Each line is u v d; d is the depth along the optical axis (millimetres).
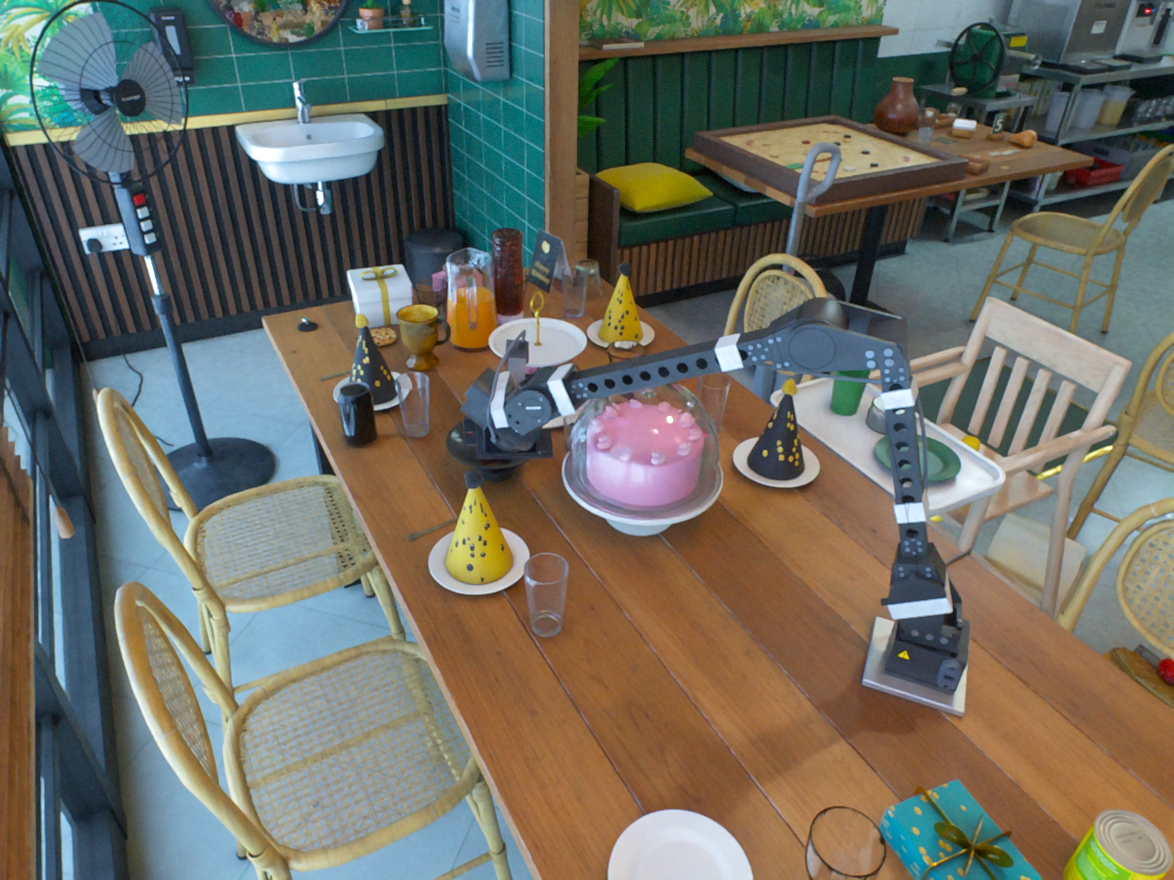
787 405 1563
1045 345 1902
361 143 3103
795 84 4243
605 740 1137
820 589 1383
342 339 2061
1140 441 2304
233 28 3067
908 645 1184
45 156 3004
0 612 949
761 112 4227
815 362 1007
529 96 2873
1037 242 3567
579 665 1242
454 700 1185
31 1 2782
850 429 1803
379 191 3634
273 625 2289
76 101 2132
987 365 3573
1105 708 1199
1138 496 2851
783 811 1057
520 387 1255
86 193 3122
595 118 3213
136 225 2308
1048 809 1068
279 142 3227
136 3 2895
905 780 1097
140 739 1988
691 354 1089
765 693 1207
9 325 2220
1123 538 1553
